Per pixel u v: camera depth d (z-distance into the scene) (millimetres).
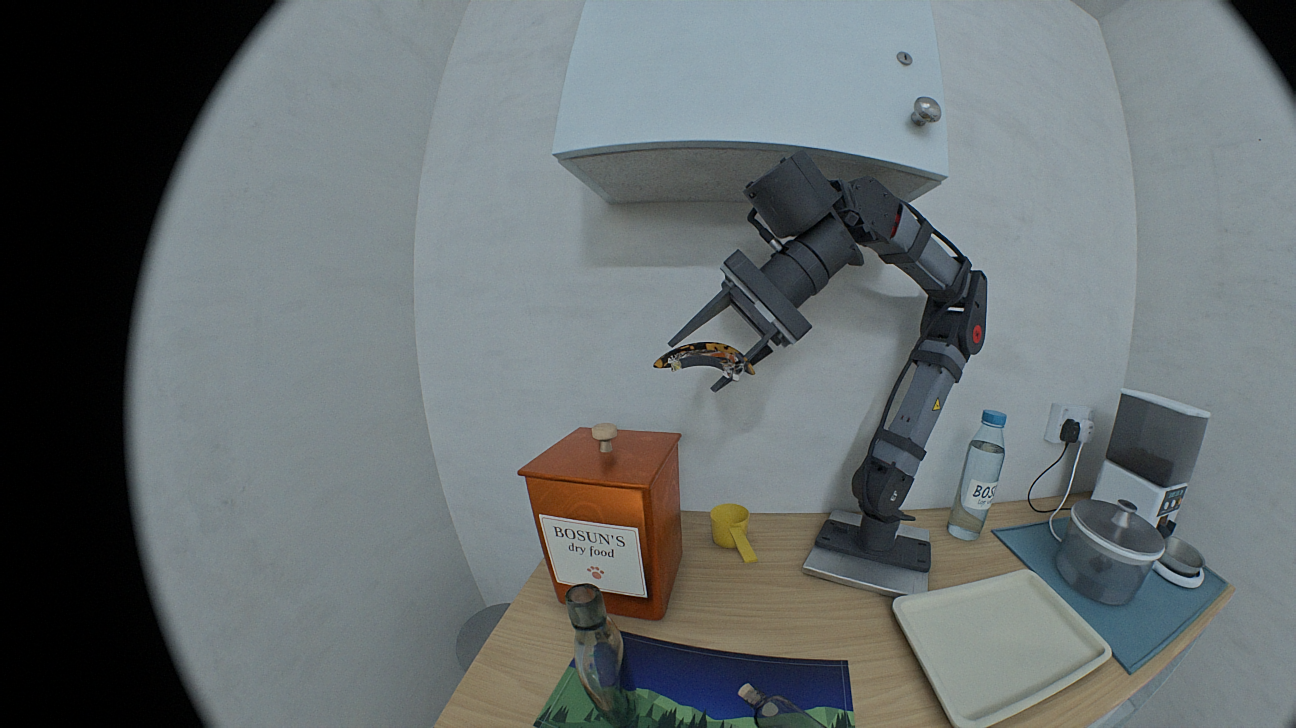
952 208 502
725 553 519
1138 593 318
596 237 497
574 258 504
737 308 351
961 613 376
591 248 502
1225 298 282
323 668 198
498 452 593
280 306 193
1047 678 246
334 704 186
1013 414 618
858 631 370
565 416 579
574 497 324
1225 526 280
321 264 255
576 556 346
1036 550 487
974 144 462
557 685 262
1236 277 242
